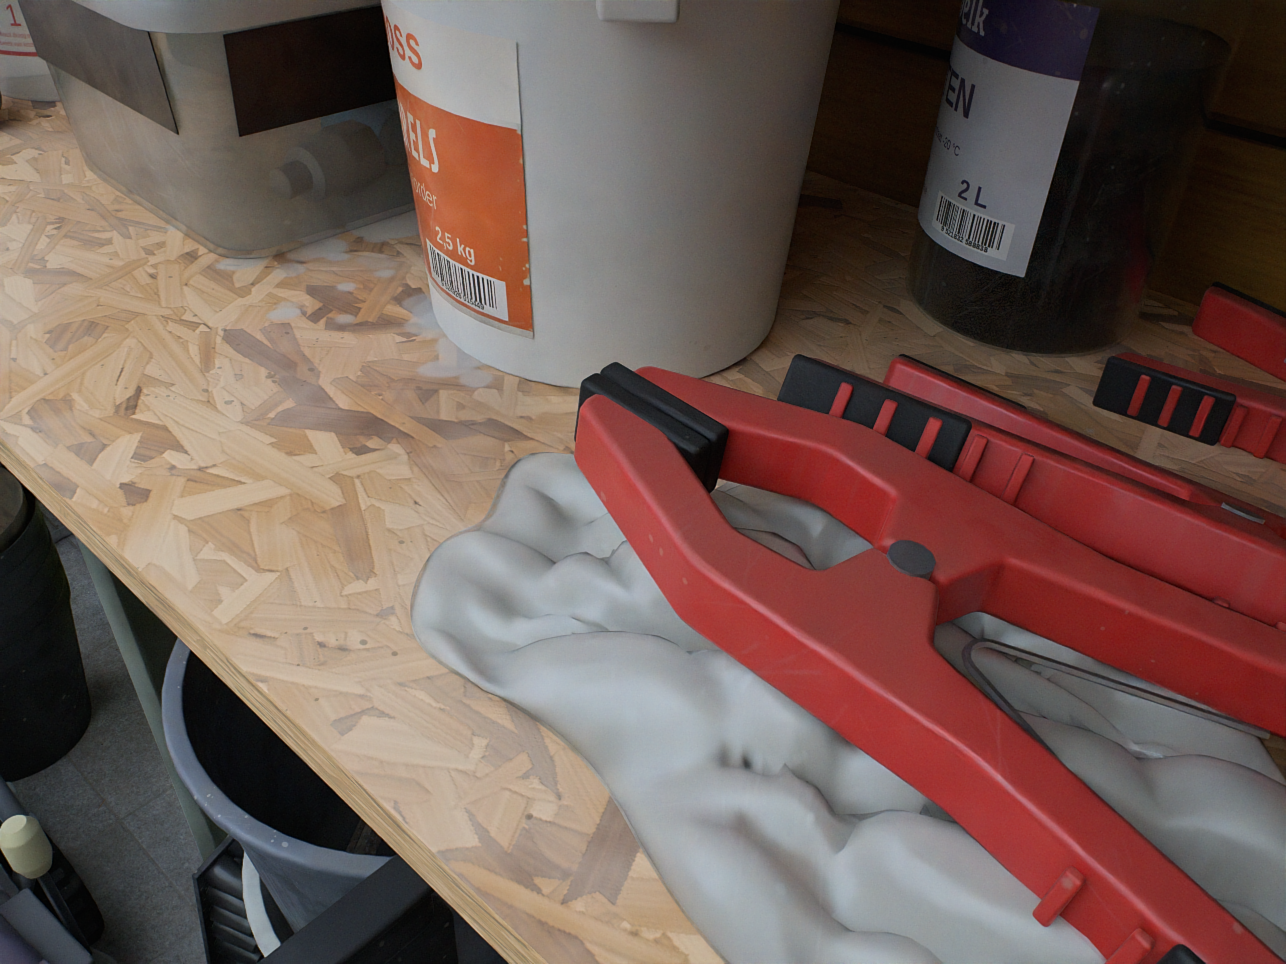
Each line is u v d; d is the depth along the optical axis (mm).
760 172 382
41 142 601
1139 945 198
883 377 440
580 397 303
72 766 1416
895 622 247
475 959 789
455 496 366
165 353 430
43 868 956
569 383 418
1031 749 225
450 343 446
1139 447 407
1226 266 499
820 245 538
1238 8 451
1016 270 433
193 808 1181
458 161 375
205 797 699
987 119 414
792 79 368
